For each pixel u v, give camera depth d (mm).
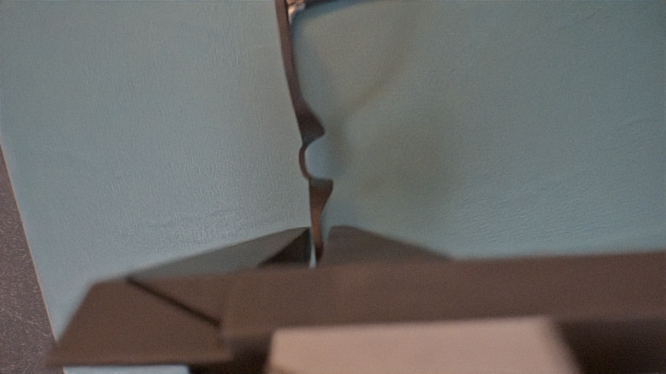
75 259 174
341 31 157
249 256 55
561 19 149
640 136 149
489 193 156
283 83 161
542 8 150
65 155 171
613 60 149
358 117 159
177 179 167
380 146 159
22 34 170
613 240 153
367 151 159
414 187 158
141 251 171
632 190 151
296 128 161
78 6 166
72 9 167
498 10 151
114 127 168
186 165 167
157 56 165
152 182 168
